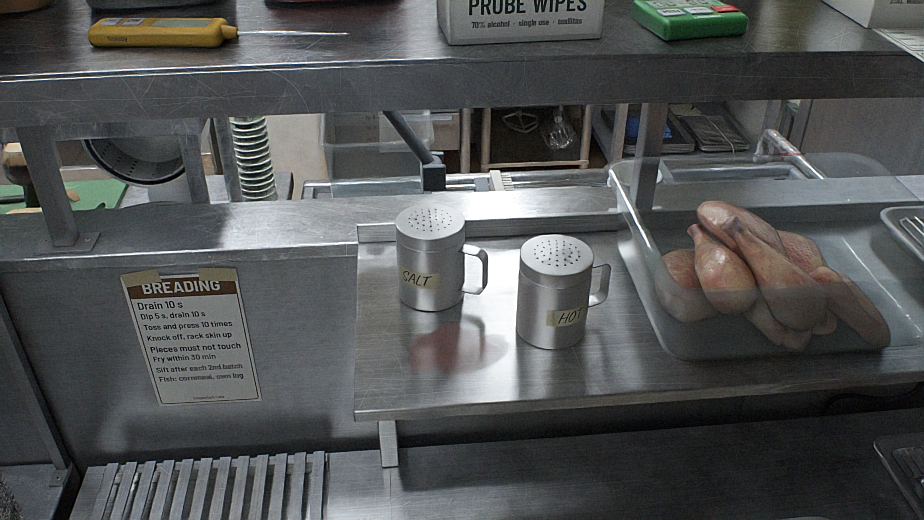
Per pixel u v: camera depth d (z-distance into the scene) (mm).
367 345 758
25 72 540
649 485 1067
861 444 1128
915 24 637
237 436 1097
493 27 581
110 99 554
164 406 1052
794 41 604
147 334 978
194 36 570
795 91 604
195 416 1068
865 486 1063
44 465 1083
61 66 549
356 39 595
